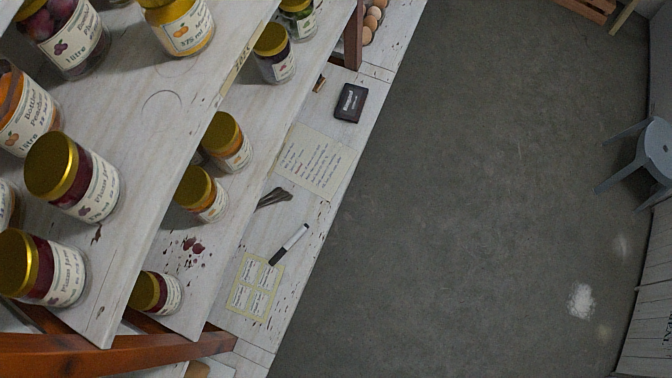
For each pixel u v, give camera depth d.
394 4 1.274
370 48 1.233
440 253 1.932
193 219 0.790
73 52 0.460
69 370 0.366
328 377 1.810
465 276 1.902
